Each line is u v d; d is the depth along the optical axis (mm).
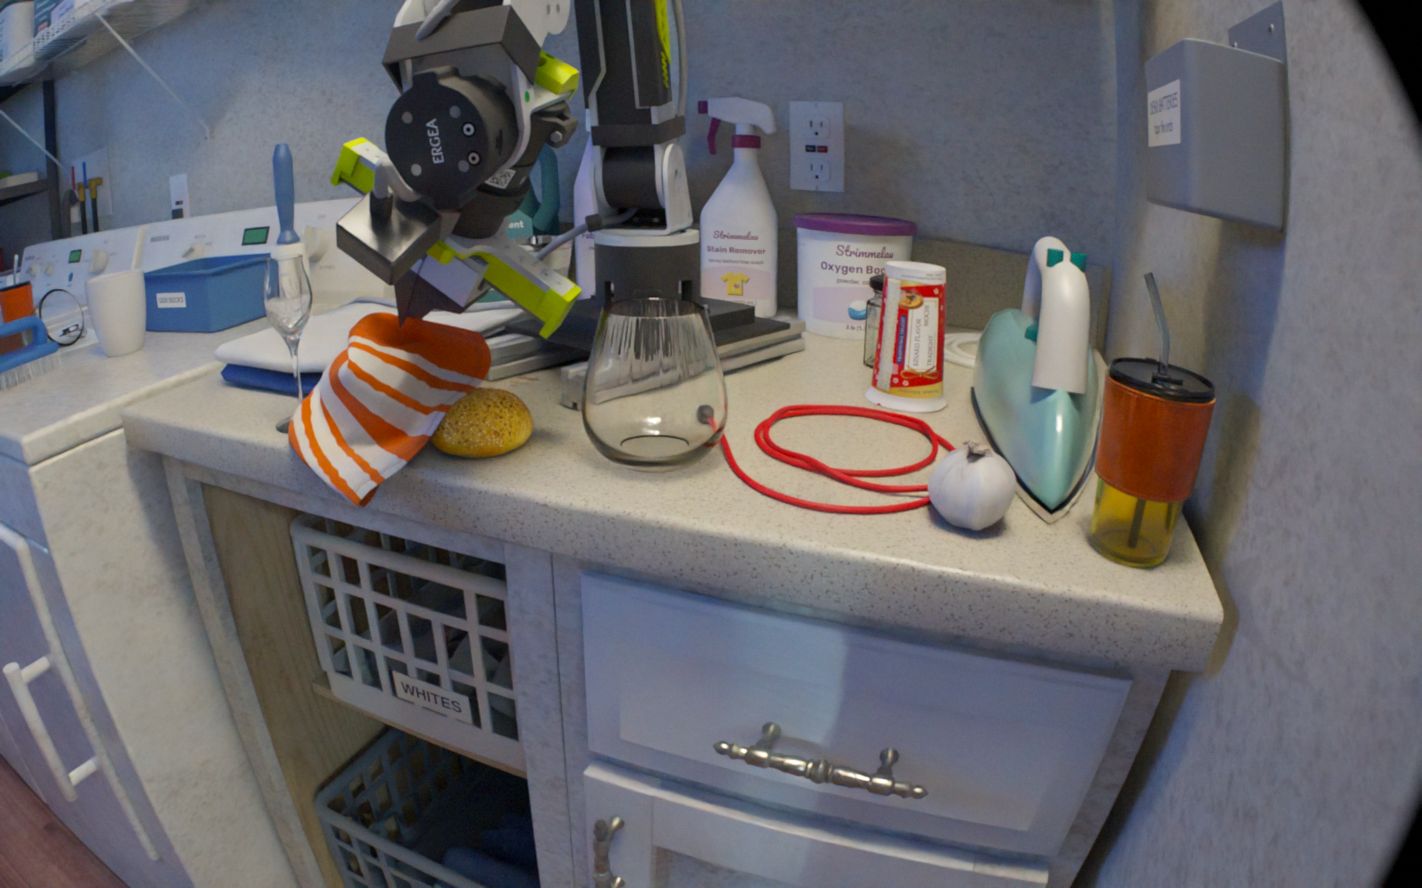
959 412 587
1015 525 404
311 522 853
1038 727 382
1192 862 270
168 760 783
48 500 627
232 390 709
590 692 537
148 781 755
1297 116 235
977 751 405
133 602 732
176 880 859
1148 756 397
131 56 1412
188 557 760
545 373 710
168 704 783
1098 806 397
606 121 618
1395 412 164
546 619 546
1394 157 150
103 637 698
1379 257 173
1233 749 266
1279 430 279
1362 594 176
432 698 814
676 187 649
